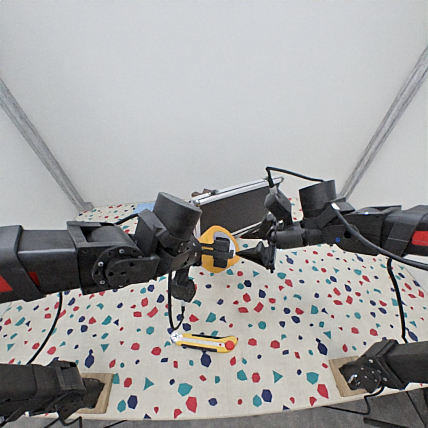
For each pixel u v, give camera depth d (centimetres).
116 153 62.4
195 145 63.0
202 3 34.3
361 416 92.7
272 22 37.2
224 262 32.4
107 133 56.3
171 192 79.9
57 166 62.2
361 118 55.5
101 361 38.4
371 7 34.8
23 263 10.5
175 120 55.3
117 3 33.1
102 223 17.7
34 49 37.2
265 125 58.0
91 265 14.6
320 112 54.4
